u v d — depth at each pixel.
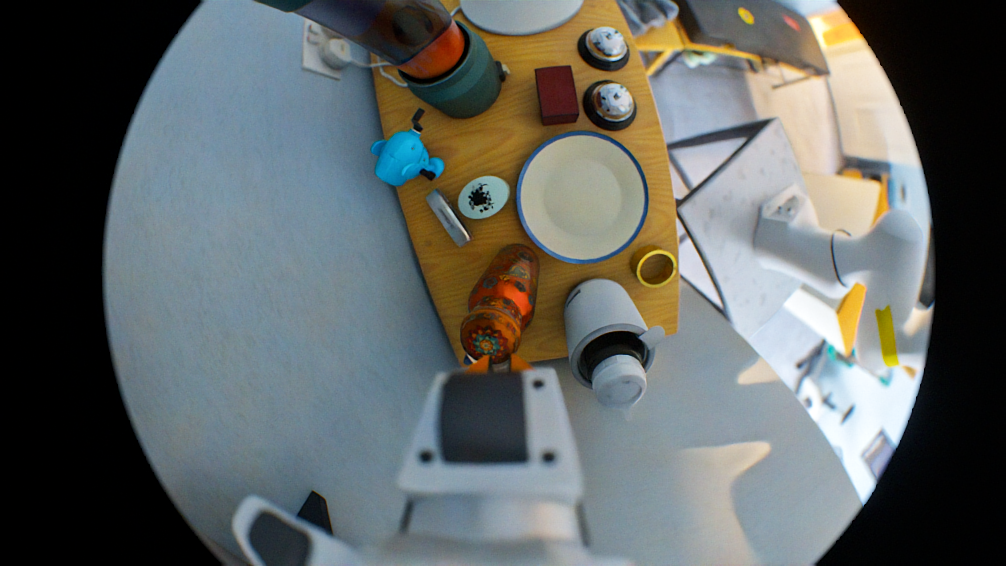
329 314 0.243
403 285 0.408
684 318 0.526
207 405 0.069
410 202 0.398
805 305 0.778
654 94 0.978
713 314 0.495
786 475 0.116
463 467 0.066
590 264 0.400
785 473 0.119
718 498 0.154
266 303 0.161
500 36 0.285
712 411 0.280
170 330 0.052
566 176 0.353
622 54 0.259
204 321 0.089
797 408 0.186
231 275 0.125
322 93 0.231
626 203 0.351
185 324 0.069
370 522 0.172
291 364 0.175
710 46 0.511
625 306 0.304
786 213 0.308
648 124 0.312
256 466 0.089
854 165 0.622
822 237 0.210
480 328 0.207
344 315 0.267
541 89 0.274
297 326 0.195
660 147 0.322
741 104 0.876
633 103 0.294
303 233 0.220
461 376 0.087
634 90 0.296
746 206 0.366
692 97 0.940
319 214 0.246
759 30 0.342
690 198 0.393
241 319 0.129
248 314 0.138
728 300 0.438
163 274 0.051
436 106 0.275
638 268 0.359
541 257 0.406
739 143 0.970
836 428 0.757
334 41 0.196
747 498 0.129
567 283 0.416
